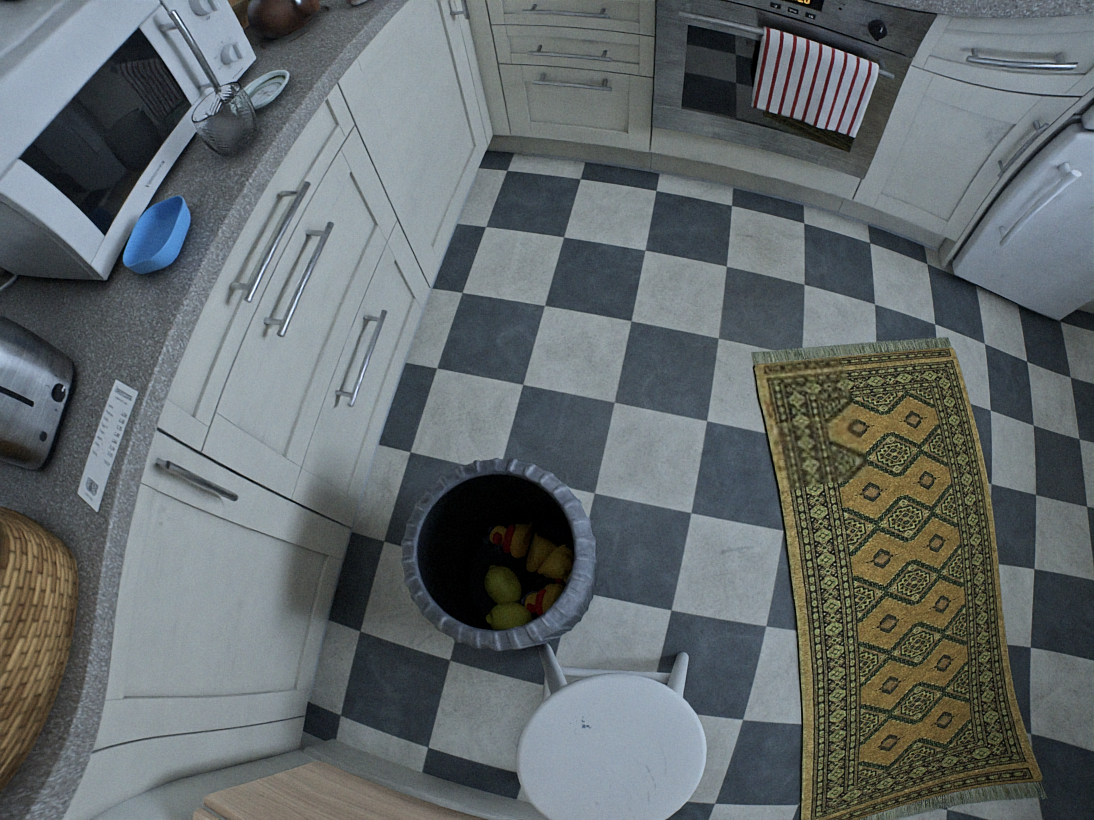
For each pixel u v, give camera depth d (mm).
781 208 1616
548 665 1082
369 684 1276
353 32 739
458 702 1249
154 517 635
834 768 1081
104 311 599
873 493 1308
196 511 730
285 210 797
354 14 768
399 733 1230
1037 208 986
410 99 1079
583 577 846
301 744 1129
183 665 697
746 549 1308
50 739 416
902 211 1378
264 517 905
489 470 911
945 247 1462
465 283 1611
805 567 1270
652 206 1648
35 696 408
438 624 840
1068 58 792
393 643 1307
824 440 1366
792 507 1321
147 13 495
